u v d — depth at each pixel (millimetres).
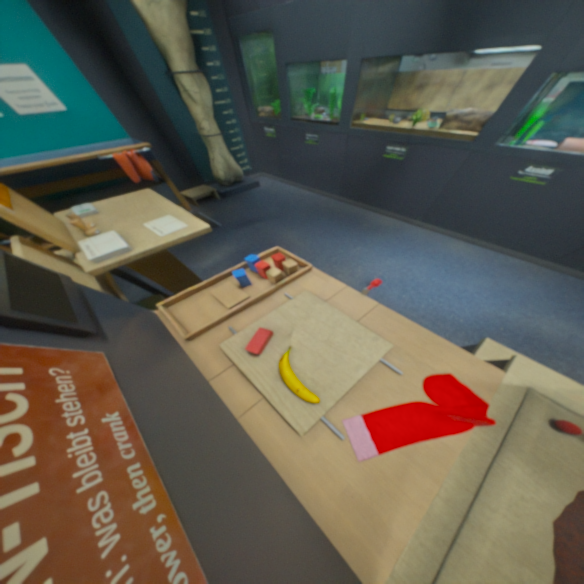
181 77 1671
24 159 1572
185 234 586
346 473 351
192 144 2227
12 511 111
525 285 1428
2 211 406
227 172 2443
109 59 1509
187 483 207
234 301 604
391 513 318
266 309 597
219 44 1799
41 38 1292
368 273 1569
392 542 299
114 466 167
